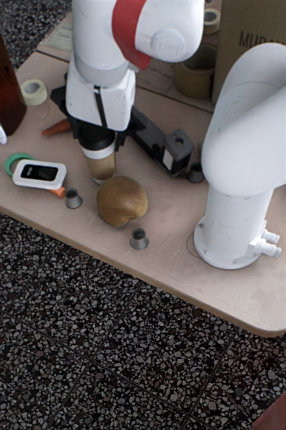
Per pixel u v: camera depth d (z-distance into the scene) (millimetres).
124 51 503
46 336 1534
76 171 825
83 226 777
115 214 725
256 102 428
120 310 1548
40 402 1446
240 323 694
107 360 1482
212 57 861
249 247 691
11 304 1593
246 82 442
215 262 715
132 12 440
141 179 805
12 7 2240
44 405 1442
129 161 823
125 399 1426
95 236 767
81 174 821
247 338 1470
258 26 689
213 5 967
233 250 693
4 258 1671
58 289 1600
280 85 438
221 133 429
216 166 454
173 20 444
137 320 1528
